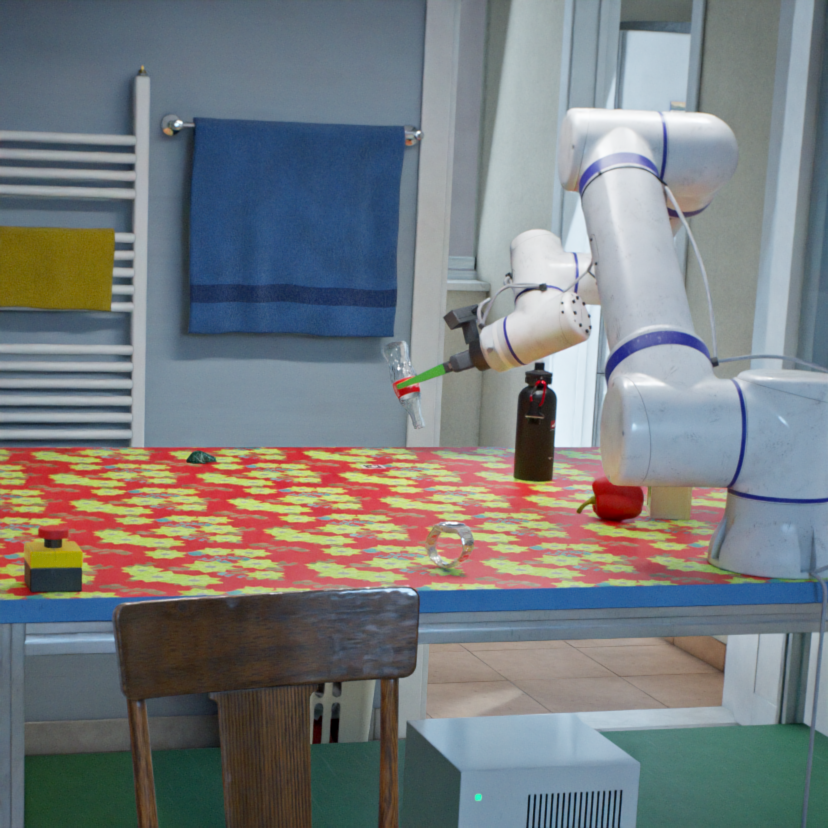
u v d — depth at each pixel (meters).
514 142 7.216
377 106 4.575
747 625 2.861
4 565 2.753
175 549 2.909
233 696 2.330
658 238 3.058
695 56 5.778
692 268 5.861
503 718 3.479
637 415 2.817
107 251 4.392
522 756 3.262
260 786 2.350
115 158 4.360
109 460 3.699
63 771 3.810
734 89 5.580
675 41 6.804
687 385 2.853
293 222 4.482
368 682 4.528
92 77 4.384
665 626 2.826
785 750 4.139
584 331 3.719
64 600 2.571
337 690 4.574
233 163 4.415
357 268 4.548
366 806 3.677
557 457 3.962
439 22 4.557
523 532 3.151
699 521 3.312
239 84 4.477
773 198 5.012
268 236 4.473
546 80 6.908
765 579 2.865
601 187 3.141
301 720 2.368
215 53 4.446
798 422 2.839
